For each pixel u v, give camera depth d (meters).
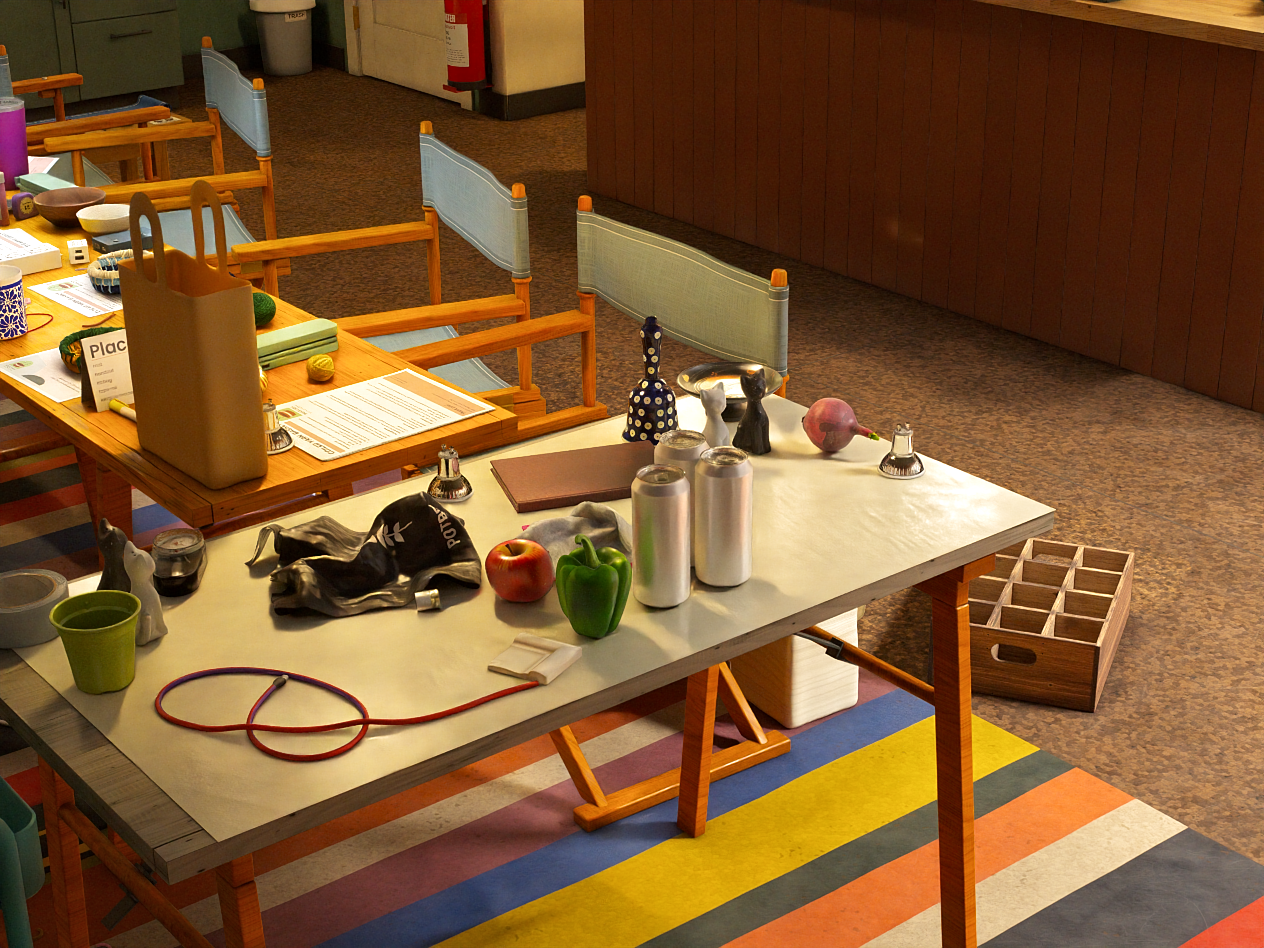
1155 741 3.400
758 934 2.918
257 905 1.963
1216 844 3.114
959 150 5.332
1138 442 4.623
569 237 6.221
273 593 2.295
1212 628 3.774
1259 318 4.709
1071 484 4.406
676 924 2.943
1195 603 3.870
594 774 3.328
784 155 5.892
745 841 3.140
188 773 1.954
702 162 6.204
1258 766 3.322
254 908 1.962
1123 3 4.722
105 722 2.047
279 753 1.974
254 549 2.424
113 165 7.132
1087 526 4.201
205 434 2.510
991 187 5.275
